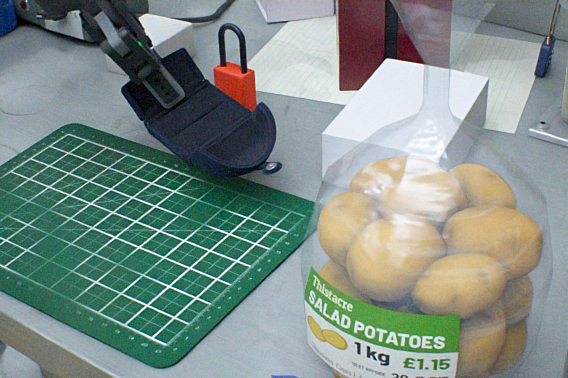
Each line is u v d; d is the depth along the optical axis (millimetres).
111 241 741
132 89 810
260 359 629
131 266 714
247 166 746
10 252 734
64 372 664
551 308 657
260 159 752
